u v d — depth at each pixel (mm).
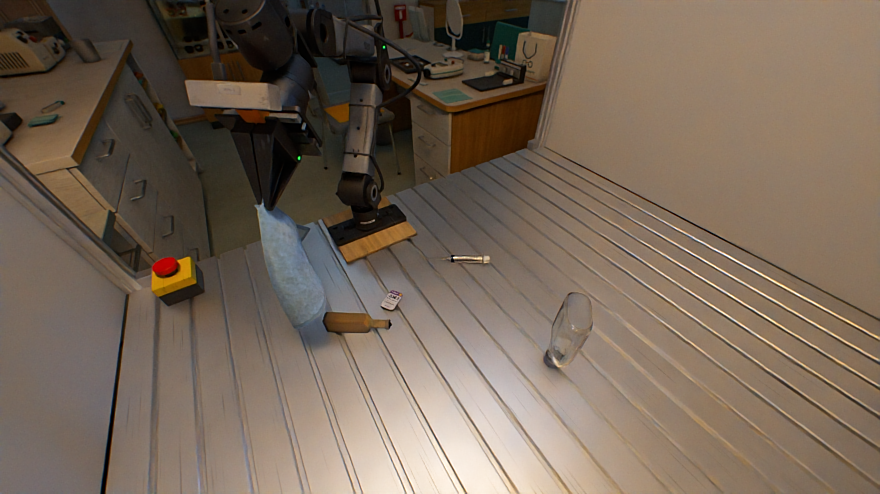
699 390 498
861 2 480
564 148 1042
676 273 675
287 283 441
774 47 571
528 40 1609
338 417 477
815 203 600
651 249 737
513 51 2349
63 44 1622
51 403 401
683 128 737
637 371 522
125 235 973
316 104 3549
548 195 893
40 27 1532
